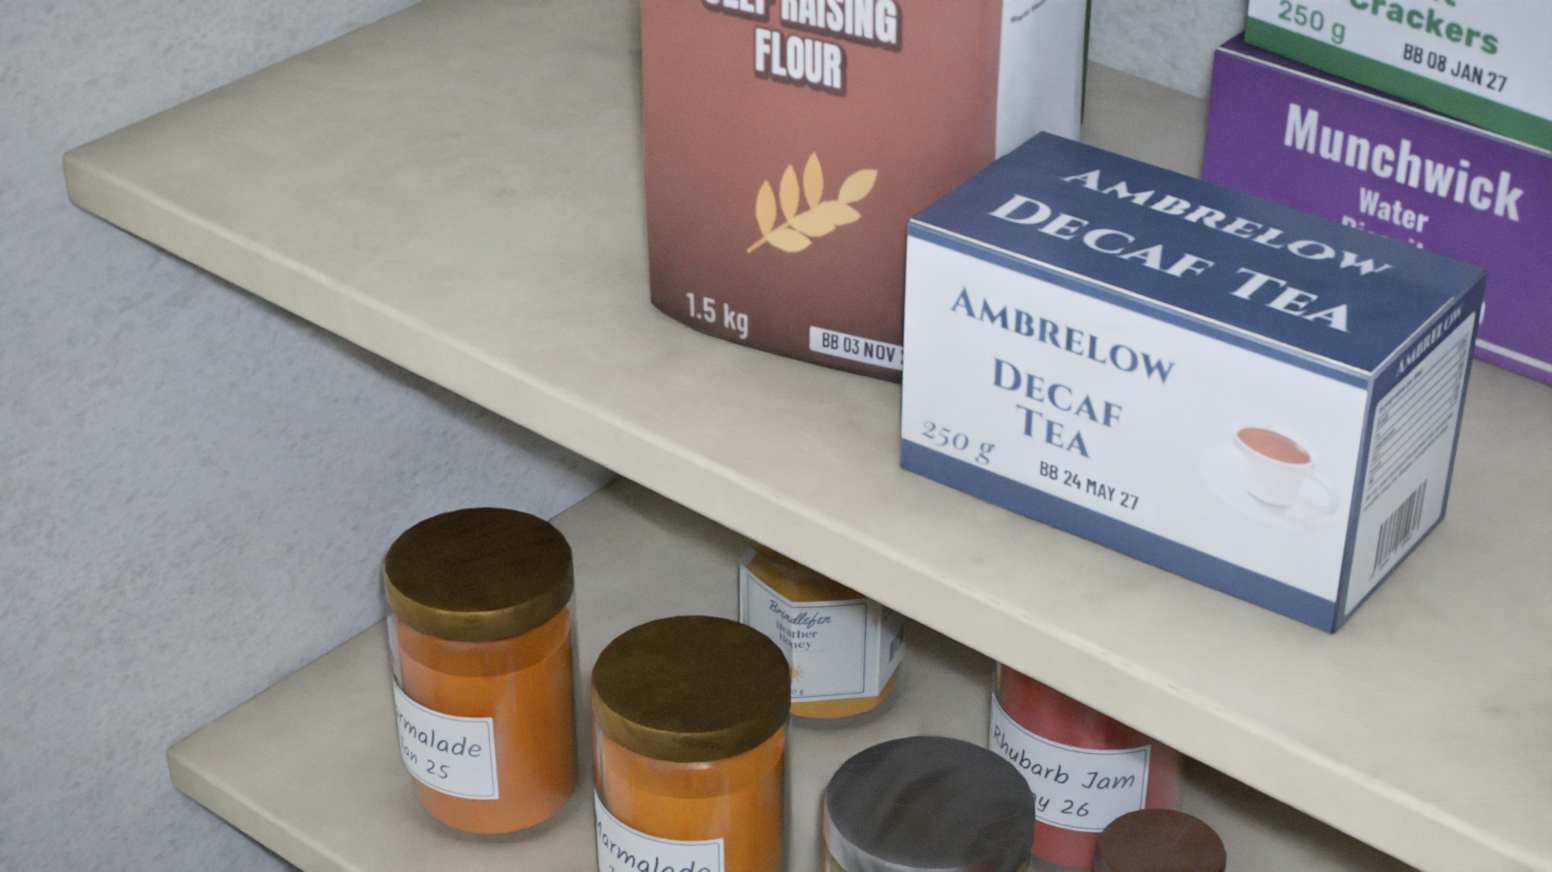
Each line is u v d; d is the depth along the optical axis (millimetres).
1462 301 722
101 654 1079
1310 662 726
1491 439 814
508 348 853
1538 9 780
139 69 976
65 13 941
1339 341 699
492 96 994
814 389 834
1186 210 756
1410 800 683
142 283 1018
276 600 1145
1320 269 729
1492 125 808
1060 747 1020
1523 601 749
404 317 869
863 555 774
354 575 1176
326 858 1073
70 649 1065
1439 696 715
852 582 783
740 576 1119
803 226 816
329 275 889
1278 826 1087
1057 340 740
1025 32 768
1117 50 1017
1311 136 849
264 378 1087
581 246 905
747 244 828
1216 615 743
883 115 782
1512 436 816
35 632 1048
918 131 780
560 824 1085
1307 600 734
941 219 749
